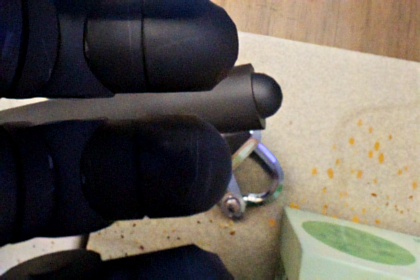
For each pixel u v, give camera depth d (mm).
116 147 90
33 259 94
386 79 239
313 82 253
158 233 262
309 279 166
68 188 88
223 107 168
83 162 90
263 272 237
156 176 85
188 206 85
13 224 80
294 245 191
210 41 82
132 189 86
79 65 86
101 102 200
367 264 165
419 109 230
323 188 237
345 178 234
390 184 226
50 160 87
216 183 85
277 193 236
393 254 181
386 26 1019
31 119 218
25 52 80
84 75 86
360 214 228
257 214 246
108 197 87
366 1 1049
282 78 260
